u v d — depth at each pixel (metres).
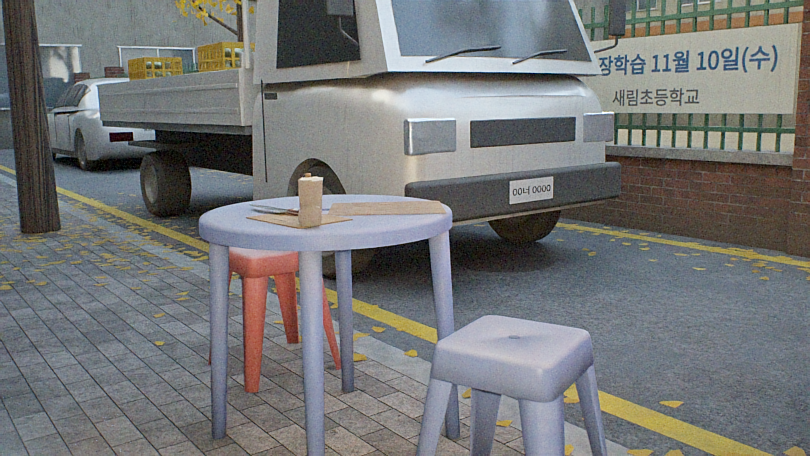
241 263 2.513
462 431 2.149
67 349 2.929
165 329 3.174
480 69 3.664
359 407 2.331
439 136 3.455
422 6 3.570
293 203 2.157
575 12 4.353
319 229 1.707
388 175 3.474
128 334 3.111
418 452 1.583
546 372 1.420
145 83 5.965
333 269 3.931
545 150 3.927
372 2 3.497
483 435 1.879
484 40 3.722
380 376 2.592
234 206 2.115
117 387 2.525
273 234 1.691
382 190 3.507
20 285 3.999
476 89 3.636
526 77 3.988
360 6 3.576
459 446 2.056
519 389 1.443
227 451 2.047
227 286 2.059
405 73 3.603
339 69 3.695
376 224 1.764
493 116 3.660
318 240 1.678
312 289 1.706
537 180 3.845
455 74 3.706
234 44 5.362
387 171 3.475
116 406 2.365
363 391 2.460
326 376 2.600
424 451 1.566
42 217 5.643
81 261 4.598
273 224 1.789
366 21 3.531
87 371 2.682
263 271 2.487
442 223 1.875
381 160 3.492
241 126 4.611
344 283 2.362
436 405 1.548
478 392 1.826
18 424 2.238
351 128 3.626
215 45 5.419
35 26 5.548
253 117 4.518
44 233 5.637
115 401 2.405
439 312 2.036
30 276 4.210
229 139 5.902
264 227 1.748
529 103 3.807
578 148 4.092
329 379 2.571
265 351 2.873
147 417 2.278
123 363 2.761
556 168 3.974
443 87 3.535
